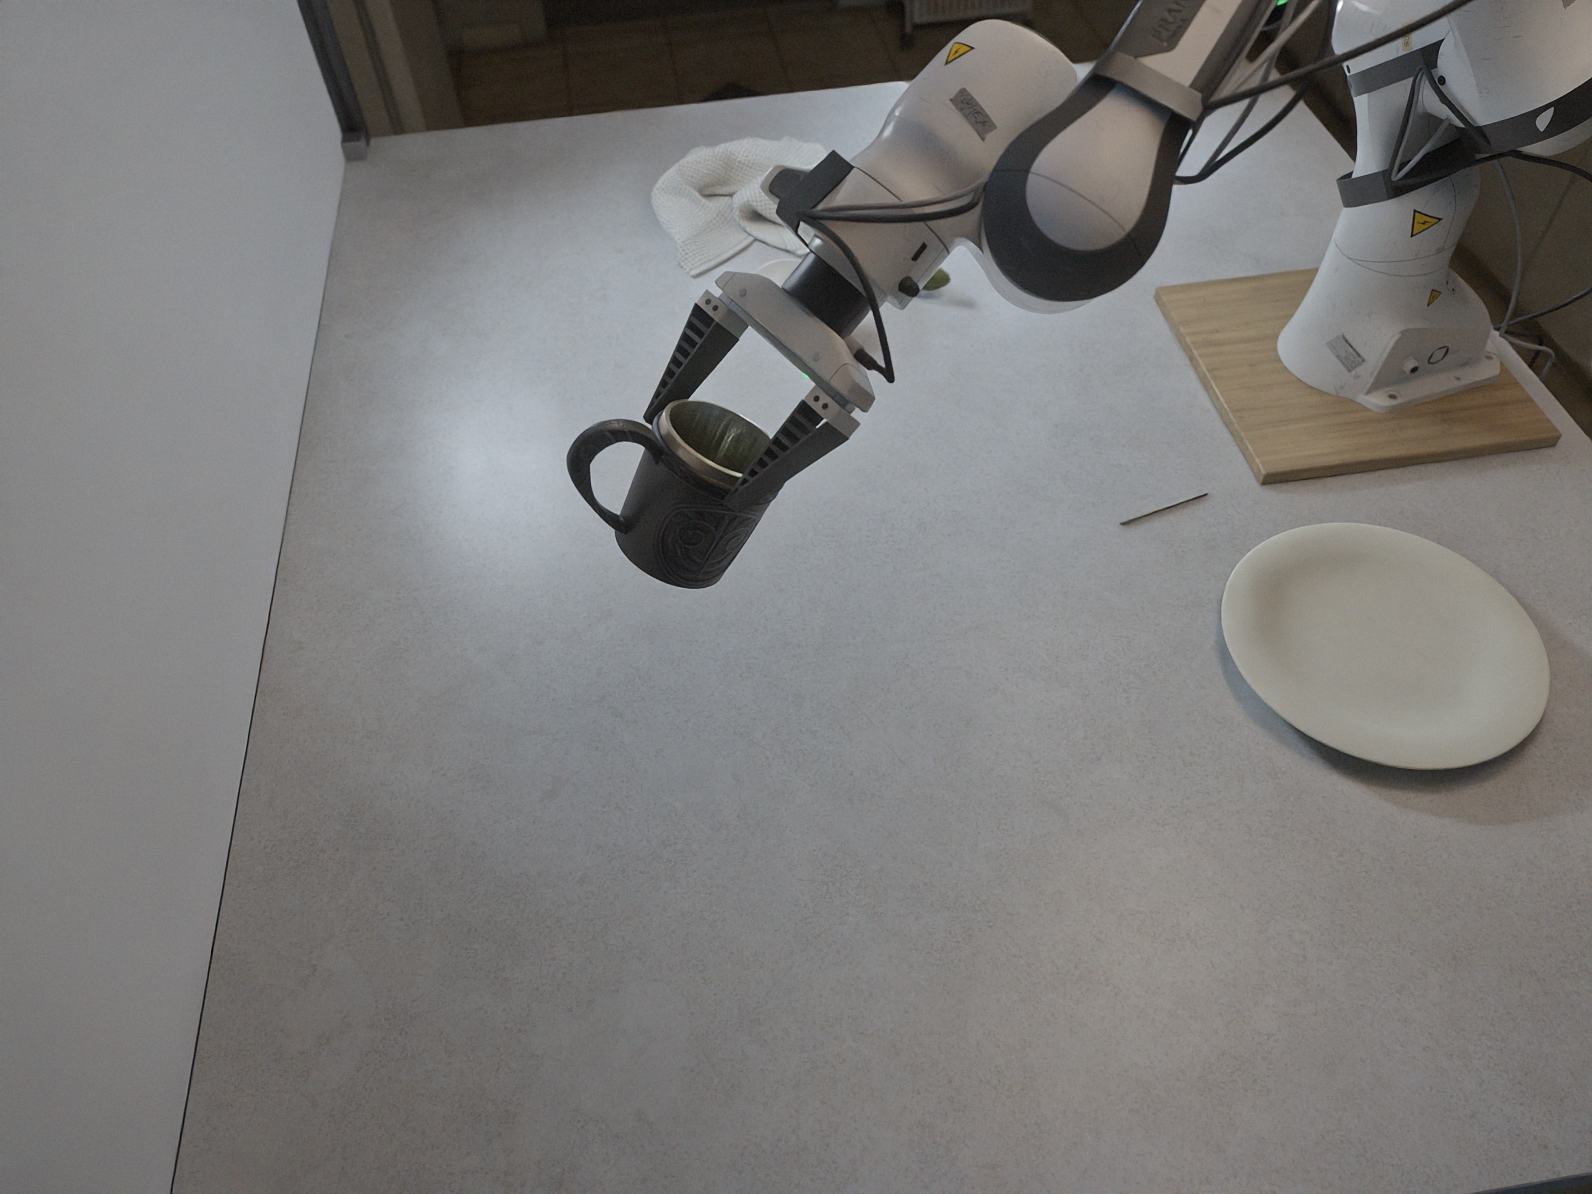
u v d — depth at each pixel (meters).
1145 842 0.947
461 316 1.413
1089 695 1.038
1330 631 1.064
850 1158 0.804
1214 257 1.438
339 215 1.560
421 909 0.931
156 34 1.048
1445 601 1.074
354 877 0.950
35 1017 0.682
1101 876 0.929
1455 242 1.135
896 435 1.257
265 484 1.166
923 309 1.393
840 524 1.178
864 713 1.034
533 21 3.761
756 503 0.798
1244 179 1.544
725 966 0.893
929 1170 0.798
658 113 1.701
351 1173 0.809
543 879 0.943
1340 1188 0.783
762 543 1.165
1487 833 0.942
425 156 1.647
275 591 1.146
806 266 0.762
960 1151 0.805
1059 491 1.197
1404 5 1.020
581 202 1.561
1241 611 1.061
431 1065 0.853
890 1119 0.820
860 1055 0.848
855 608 1.109
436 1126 0.826
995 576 1.128
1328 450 1.197
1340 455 1.192
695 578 0.830
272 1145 0.822
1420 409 1.231
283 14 1.443
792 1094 0.832
